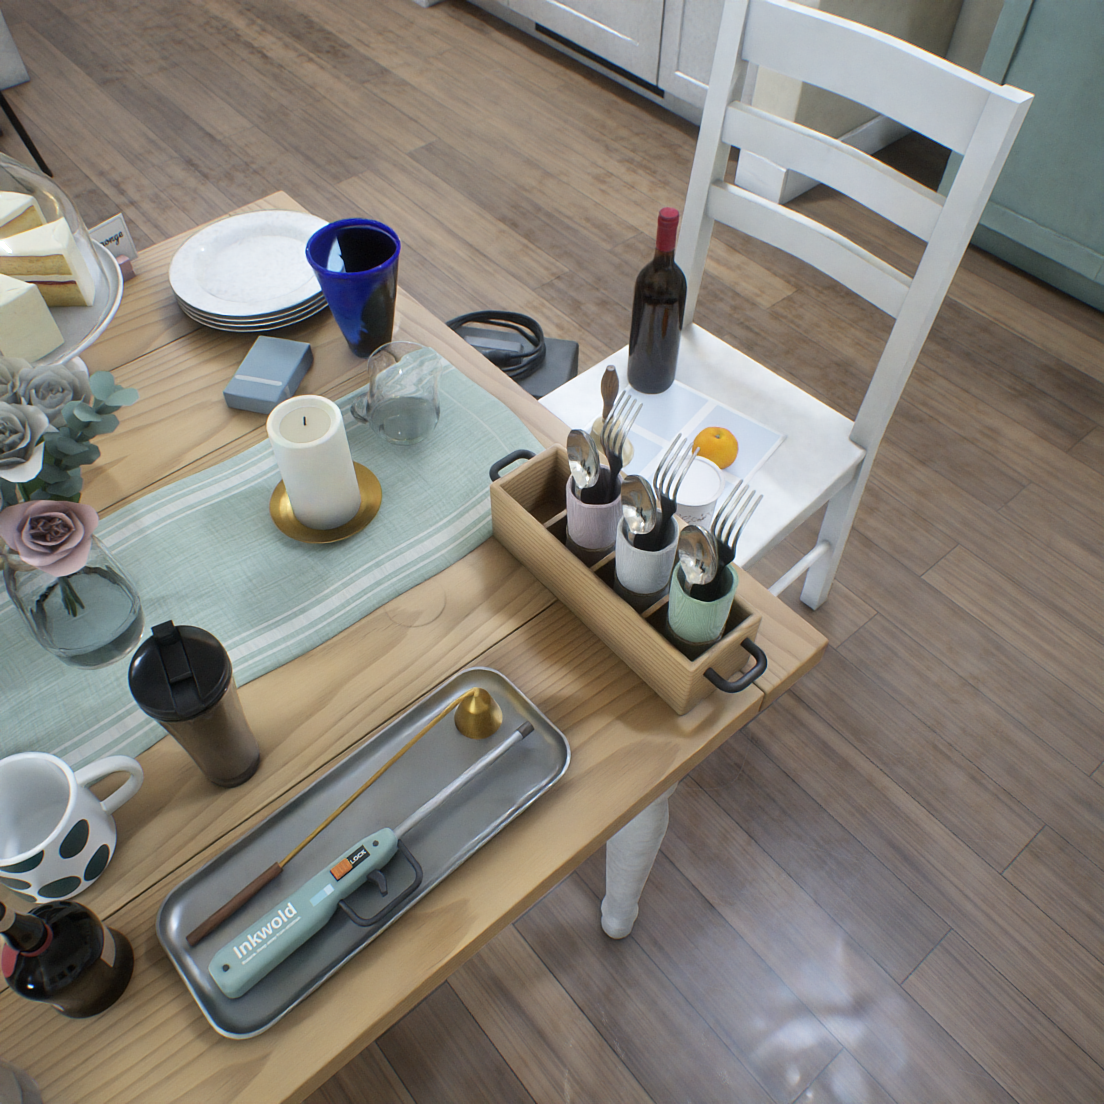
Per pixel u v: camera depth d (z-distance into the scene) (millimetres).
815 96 2387
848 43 1147
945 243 1156
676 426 1430
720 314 2295
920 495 1939
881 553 1851
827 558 1639
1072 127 2074
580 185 2641
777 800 1550
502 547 923
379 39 3189
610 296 2344
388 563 911
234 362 1092
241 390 1027
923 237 1183
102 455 1006
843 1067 1315
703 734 799
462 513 948
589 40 2875
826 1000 1367
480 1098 1299
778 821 1529
